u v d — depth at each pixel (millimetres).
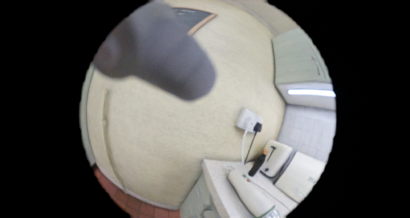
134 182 219
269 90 379
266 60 355
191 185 324
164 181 279
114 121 181
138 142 231
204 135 302
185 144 286
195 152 302
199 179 296
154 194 266
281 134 452
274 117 424
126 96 195
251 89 336
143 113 229
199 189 250
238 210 73
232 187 168
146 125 237
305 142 209
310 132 188
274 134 456
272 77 382
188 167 303
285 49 234
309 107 226
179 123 271
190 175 312
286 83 286
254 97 346
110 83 144
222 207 91
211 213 107
